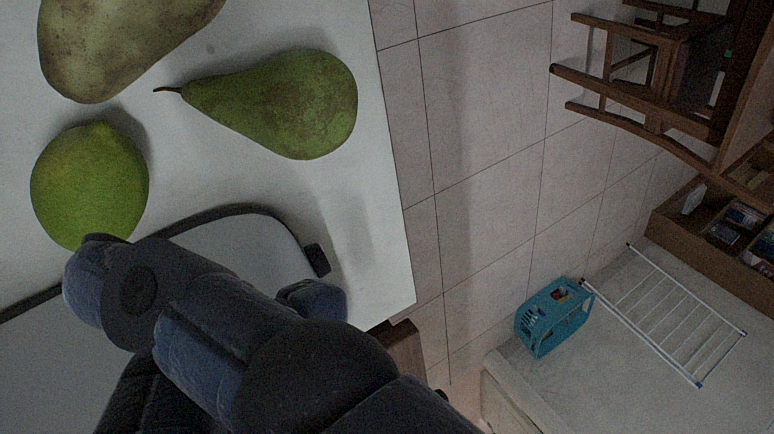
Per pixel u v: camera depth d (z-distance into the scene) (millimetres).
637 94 1298
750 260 2562
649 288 2826
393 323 1895
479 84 1432
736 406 2087
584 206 2326
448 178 1592
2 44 160
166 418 54
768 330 2392
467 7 1242
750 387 2150
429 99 1353
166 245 58
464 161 1591
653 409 2173
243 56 224
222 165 250
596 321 2706
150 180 230
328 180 298
